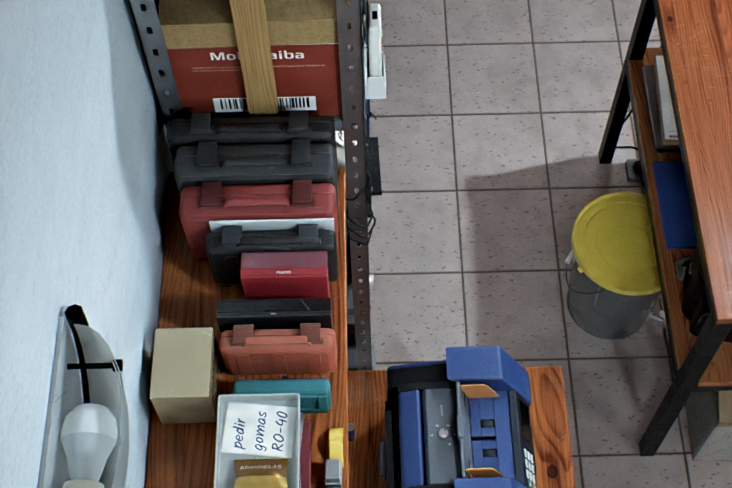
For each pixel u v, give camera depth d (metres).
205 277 1.879
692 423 3.308
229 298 1.860
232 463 1.627
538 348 3.484
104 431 1.218
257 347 1.705
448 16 4.125
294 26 1.696
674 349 2.894
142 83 1.765
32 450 1.159
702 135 2.757
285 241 1.758
